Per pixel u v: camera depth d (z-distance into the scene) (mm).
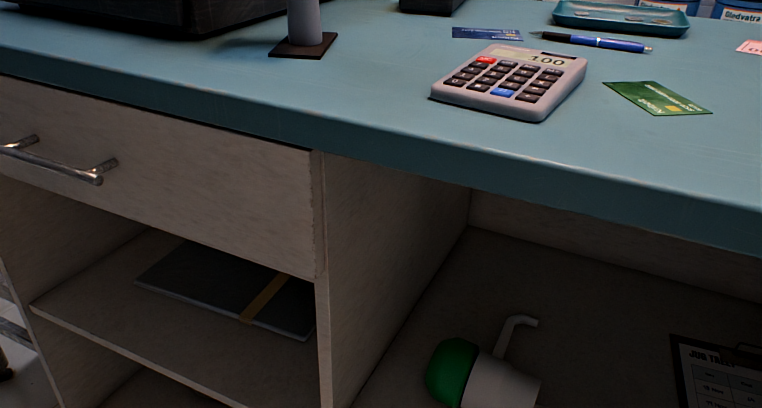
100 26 645
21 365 1341
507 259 993
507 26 708
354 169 537
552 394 732
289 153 464
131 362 1187
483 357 681
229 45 591
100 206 667
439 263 957
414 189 725
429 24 706
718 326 857
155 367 828
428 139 396
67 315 906
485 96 436
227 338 871
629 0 2603
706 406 718
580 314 871
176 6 570
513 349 801
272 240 528
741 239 332
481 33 668
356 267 606
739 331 849
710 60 592
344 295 594
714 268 914
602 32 692
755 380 759
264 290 955
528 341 816
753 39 680
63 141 605
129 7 599
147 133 535
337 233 538
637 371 772
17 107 613
